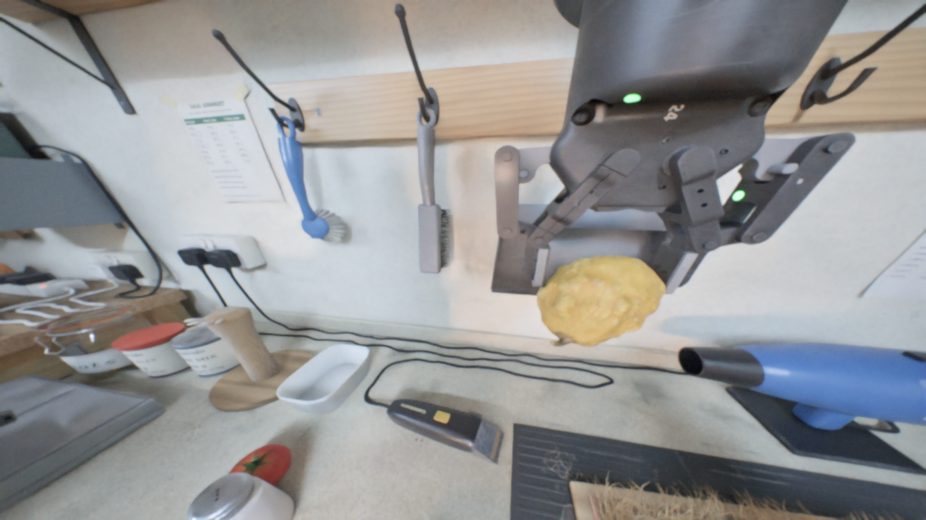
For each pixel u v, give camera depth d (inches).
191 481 11.06
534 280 5.91
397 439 13.00
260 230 19.53
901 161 10.86
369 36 12.01
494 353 19.92
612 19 2.92
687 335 17.37
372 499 10.45
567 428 13.67
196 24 13.08
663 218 5.28
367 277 20.00
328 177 16.16
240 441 12.86
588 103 3.67
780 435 12.98
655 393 16.11
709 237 4.60
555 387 16.57
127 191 19.96
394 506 10.22
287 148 13.18
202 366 16.65
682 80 2.79
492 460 11.77
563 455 12.17
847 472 11.56
